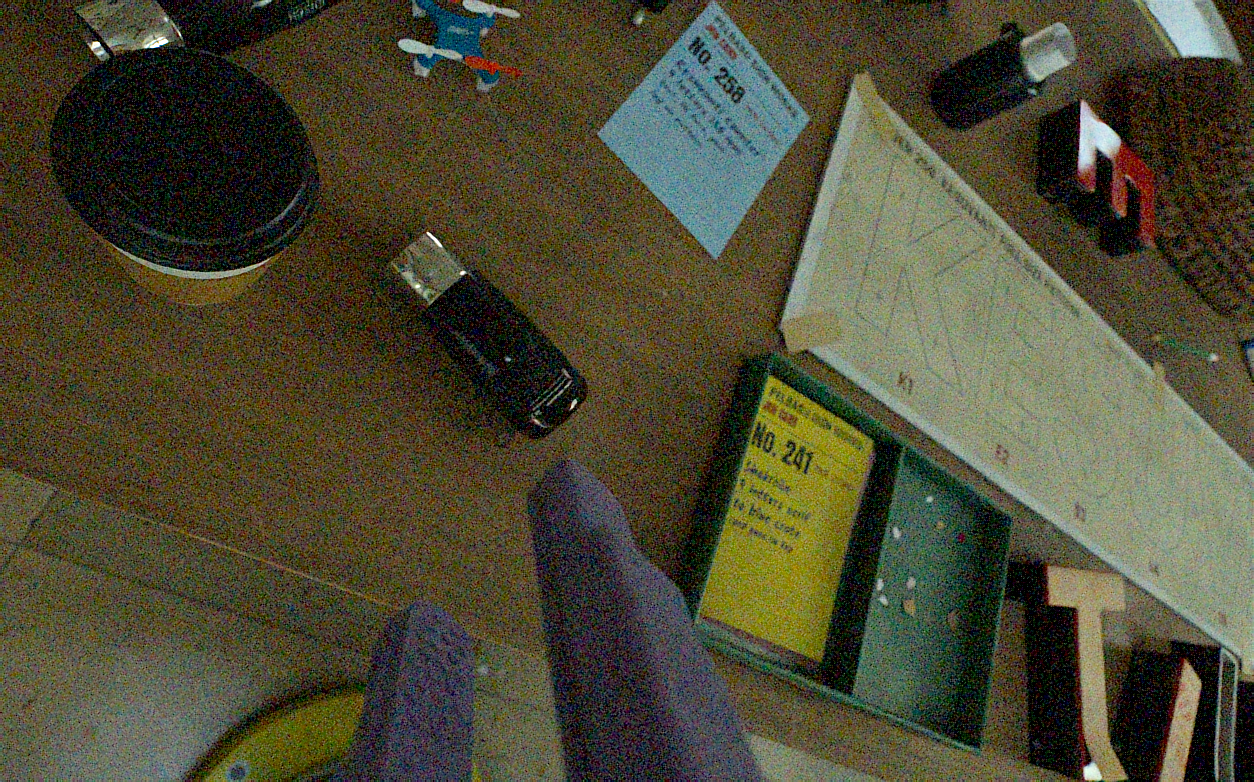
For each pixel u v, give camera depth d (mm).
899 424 510
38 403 251
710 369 422
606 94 412
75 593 854
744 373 429
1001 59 546
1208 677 646
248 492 282
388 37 344
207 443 277
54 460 251
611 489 372
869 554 450
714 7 465
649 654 75
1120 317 734
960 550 520
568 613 90
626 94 420
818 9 535
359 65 334
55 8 272
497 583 331
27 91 263
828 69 530
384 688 115
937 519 511
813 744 420
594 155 400
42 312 255
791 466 435
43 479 248
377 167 331
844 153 517
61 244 261
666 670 74
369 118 332
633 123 418
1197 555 733
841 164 513
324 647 990
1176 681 598
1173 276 828
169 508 267
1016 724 530
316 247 310
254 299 294
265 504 284
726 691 85
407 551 311
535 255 369
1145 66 787
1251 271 810
